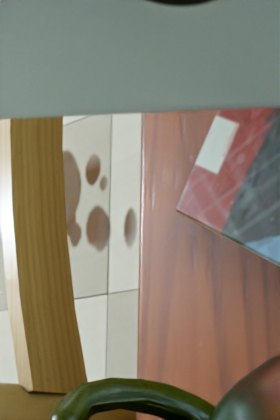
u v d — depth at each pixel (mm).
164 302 284
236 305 261
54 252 576
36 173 585
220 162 260
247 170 251
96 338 1396
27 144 586
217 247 270
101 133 1459
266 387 178
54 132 603
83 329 1423
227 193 256
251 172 250
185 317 276
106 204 1424
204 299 271
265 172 246
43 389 527
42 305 554
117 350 1356
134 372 1321
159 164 295
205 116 282
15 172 574
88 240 1442
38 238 571
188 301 276
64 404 201
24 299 547
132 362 1327
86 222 1456
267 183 245
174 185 288
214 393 263
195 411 204
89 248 1441
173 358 277
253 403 178
